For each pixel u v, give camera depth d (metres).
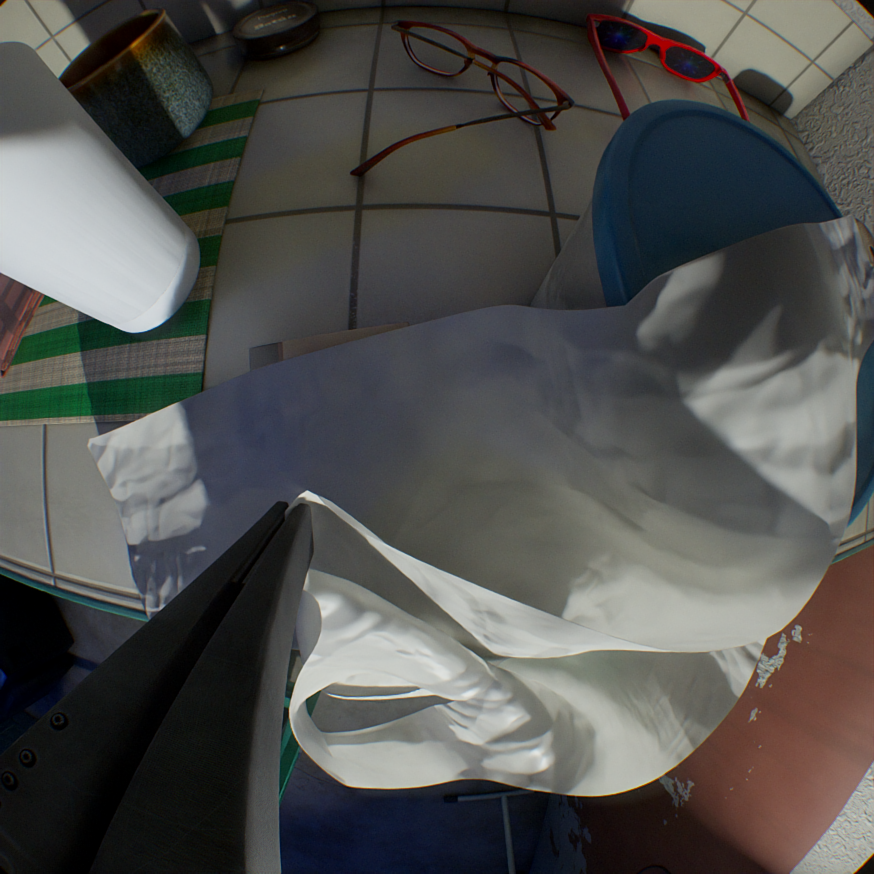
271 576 0.081
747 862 0.181
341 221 0.204
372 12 0.218
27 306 0.180
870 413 0.084
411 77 0.213
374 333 0.179
